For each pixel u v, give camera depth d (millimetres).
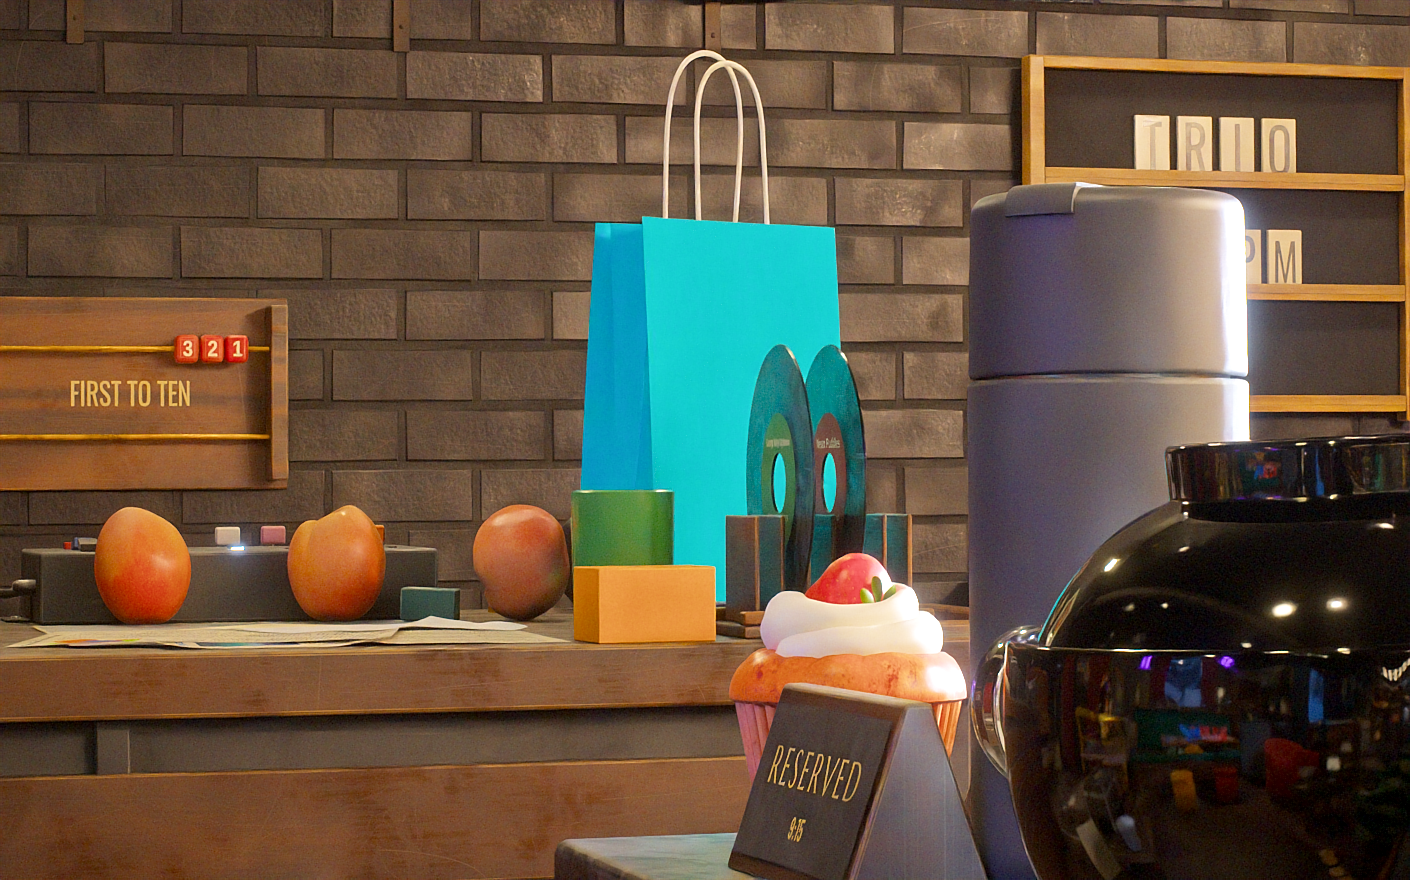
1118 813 585
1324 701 565
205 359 4705
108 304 4715
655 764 2489
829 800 975
